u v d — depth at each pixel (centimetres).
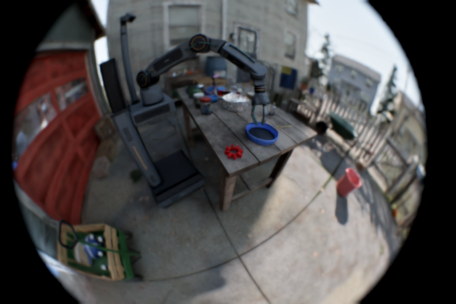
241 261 68.9
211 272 61.5
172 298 36.9
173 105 70.7
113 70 35.7
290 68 216.3
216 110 85.5
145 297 29.9
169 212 102.2
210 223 96.7
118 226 79.2
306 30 275.6
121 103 48.3
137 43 171.0
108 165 133.0
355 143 152.7
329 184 118.2
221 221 98.3
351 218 71.5
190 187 109.7
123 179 125.5
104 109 185.7
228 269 63.7
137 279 37.5
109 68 33.3
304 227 84.3
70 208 54.1
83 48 61.8
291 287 39.7
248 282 52.8
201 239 84.7
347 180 91.2
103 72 32.1
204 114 80.4
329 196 104.8
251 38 278.4
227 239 85.1
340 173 129.3
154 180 91.0
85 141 124.0
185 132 204.9
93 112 154.2
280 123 73.9
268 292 41.6
